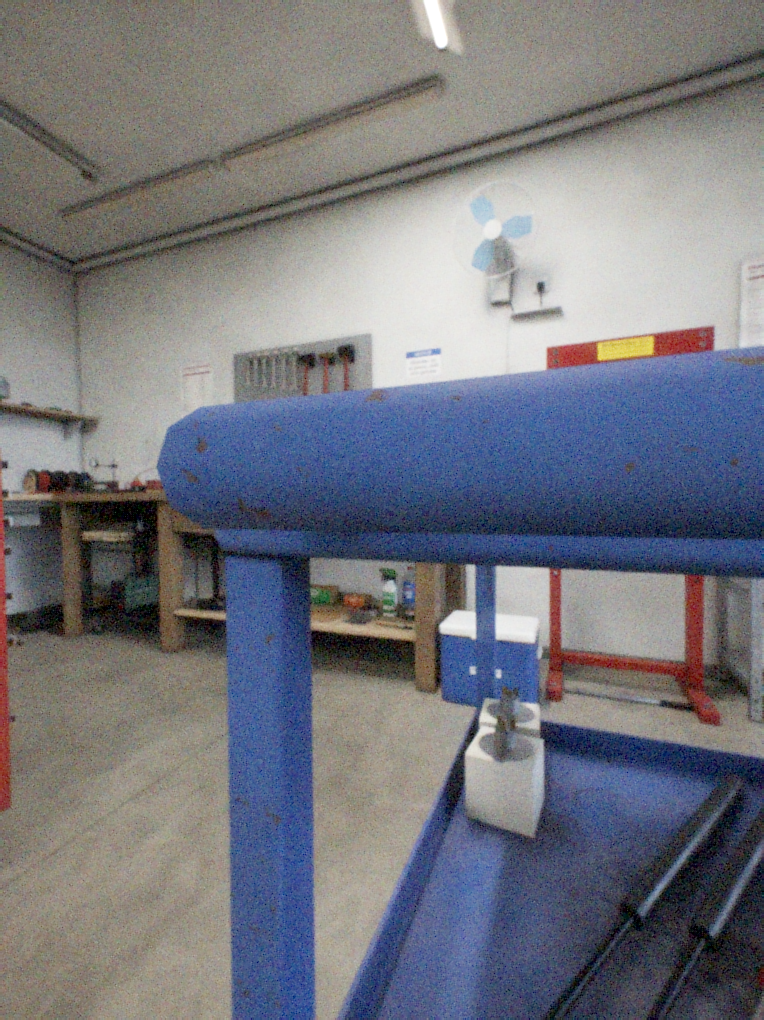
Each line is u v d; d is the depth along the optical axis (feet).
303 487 0.220
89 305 12.201
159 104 7.359
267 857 0.574
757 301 6.870
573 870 1.404
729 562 0.375
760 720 5.869
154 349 11.410
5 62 6.694
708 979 1.095
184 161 8.568
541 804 1.683
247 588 0.573
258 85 7.030
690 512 0.167
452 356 8.639
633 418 0.166
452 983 1.086
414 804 4.348
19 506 9.248
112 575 12.221
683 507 0.165
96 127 7.808
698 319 7.190
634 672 7.543
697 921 1.168
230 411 0.249
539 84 7.069
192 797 4.493
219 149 8.281
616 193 7.554
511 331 8.229
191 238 10.709
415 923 1.234
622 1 5.944
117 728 5.869
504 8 5.991
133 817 4.229
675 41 6.470
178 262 11.031
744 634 7.101
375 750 5.275
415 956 1.148
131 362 11.713
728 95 6.978
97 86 7.053
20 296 11.154
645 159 7.392
